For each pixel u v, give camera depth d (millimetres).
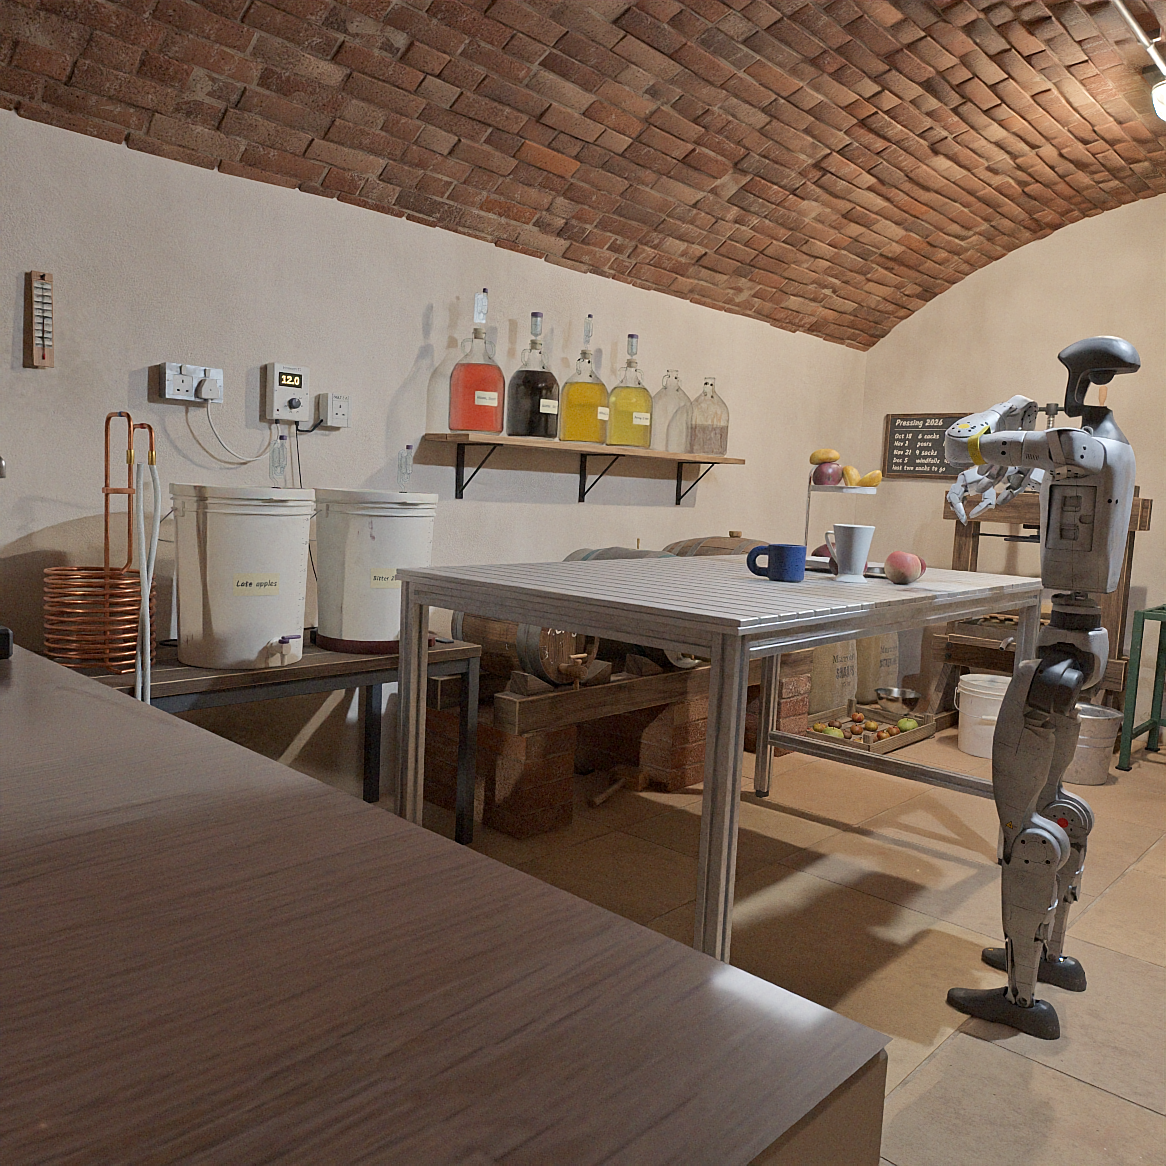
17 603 2217
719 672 1505
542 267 3298
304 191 2629
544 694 2727
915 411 4854
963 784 2747
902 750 3865
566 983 154
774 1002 151
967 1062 1729
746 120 3015
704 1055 136
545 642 2726
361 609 2381
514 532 3328
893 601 1875
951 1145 1503
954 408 4719
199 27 2124
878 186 3616
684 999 151
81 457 2285
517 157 2840
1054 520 1812
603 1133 119
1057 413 4048
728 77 2772
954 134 3348
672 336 3845
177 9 2069
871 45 2751
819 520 4836
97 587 2172
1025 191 3908
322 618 2436
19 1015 138
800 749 3079
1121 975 2080
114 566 2366
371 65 2364
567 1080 129
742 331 4191
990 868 2657
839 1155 133
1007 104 3182
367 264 2798
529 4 2342
